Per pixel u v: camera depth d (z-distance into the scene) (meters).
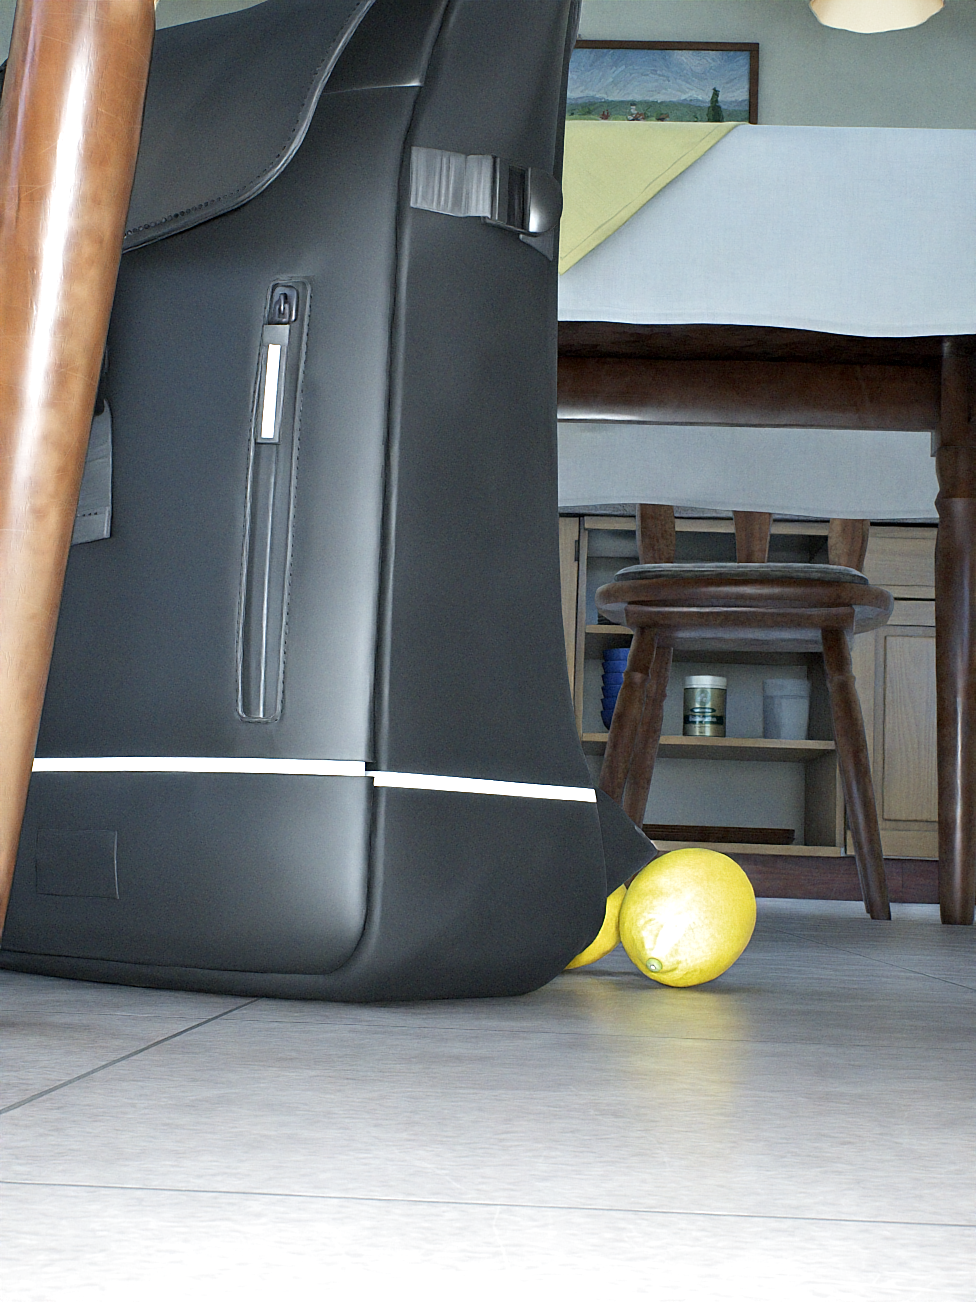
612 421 2.520
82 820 0.774
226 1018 0.652
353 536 0.738
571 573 4.415
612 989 0.883
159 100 0.801
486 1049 0.577
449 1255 0.274
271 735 0.733
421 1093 0.463
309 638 0.735
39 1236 0.276
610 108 5.165
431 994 0.759
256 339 0.756
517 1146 0.382
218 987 0.753
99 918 0.768
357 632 0.734
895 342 2.406
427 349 0.756
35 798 0.796
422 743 0.744
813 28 5.182
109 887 0.761
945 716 2.433
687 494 2.596
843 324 1.756
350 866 0.719
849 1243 0.294
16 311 0.550
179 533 0.762
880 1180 0.356
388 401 0.745
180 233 0.784
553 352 0.815
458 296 0.765
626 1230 0.297
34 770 0.800
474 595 0.771
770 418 2.506
